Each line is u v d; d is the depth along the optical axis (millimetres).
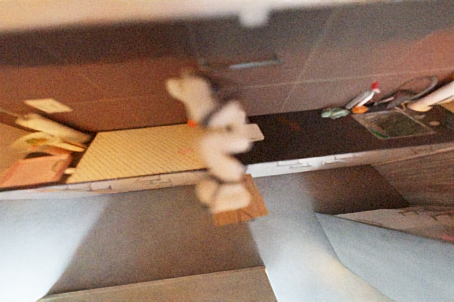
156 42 423
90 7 197
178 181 1033
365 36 479
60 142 650
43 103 594
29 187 627
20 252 1132
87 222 1257
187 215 1257
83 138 789
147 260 1062
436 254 489
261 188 1390
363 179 1404
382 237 667
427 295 538
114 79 528
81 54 431
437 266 493
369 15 419
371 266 759
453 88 700
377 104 909
